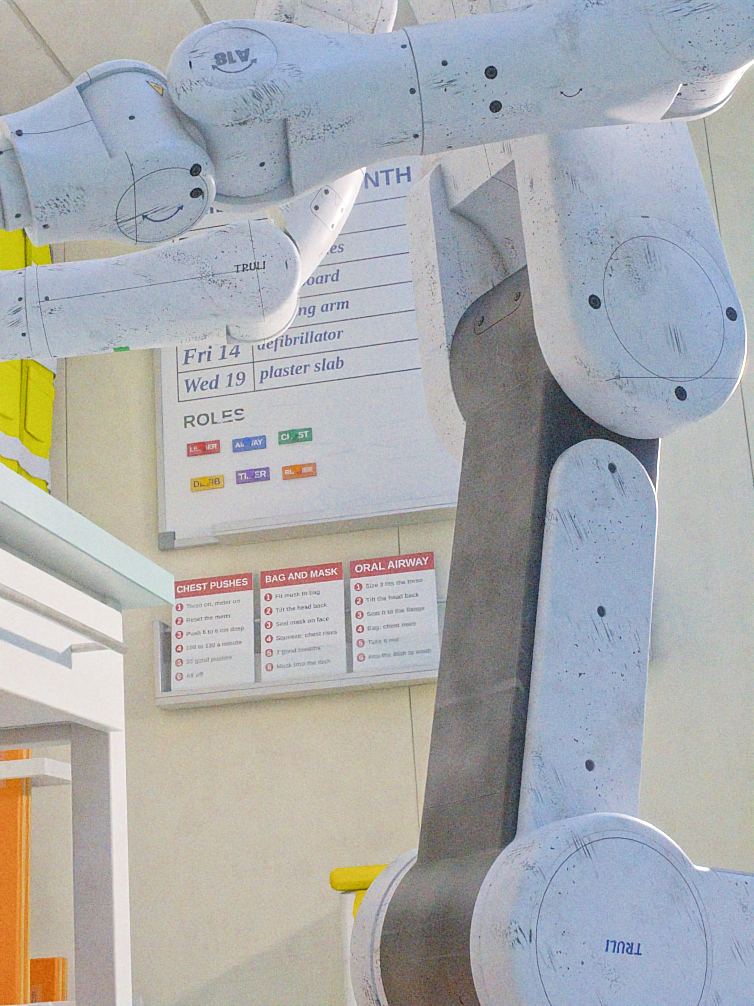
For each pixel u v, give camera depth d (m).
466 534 1.123
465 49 0.993
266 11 1.423
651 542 1.076
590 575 1.043
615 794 1.006
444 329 1.192
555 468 1.061
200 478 2.884
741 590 2.652
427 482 2.797
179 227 1.001
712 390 1.095
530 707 1.003
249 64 0.974
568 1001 0.909
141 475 2.933
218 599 2.812
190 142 0.969
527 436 1.087
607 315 1.066
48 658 1.323
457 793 1.035
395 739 2.712
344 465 2.837
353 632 2.735
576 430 1.085
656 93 1.015
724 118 2.867
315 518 2.750
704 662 2.635
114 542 1.425
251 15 2.829
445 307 1.198
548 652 1.010
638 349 1.071
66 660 1.360
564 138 1.090
